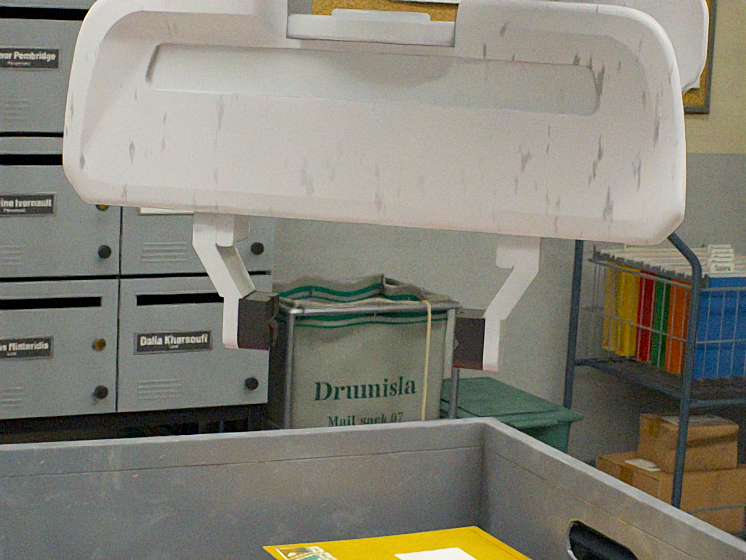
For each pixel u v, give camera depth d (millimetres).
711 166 4134
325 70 503
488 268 3861
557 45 487
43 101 2865
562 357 4009
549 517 1213
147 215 2998
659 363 3680
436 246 3782
